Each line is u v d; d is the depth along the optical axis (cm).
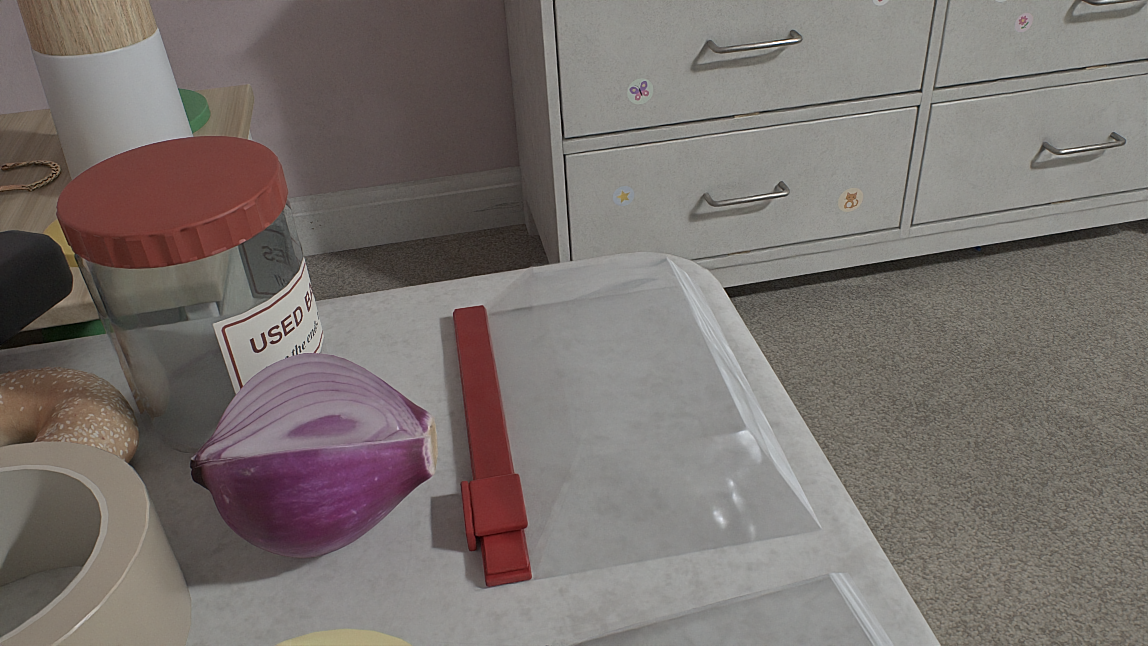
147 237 33.3
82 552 34.6
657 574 33.5
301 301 38.8
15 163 74.7
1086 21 154.4
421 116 186.9
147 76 66.1
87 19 62.3
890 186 164.3
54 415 38.0
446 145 191.3
